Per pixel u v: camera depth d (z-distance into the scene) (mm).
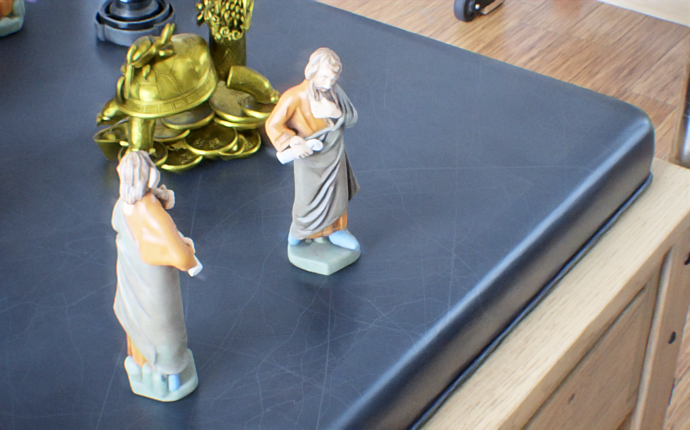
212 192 839
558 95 942
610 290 853
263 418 663
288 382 686
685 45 2374
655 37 2402
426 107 929
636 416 1048
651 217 923
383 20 2471
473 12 2429
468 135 896
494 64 984
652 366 1012
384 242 791
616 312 893
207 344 713
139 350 662
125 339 717
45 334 721
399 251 783
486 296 768
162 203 619
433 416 755
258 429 657
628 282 866
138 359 672
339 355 704
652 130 927
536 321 827
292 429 658
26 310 739
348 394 681
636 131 910
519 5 2521
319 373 692
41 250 787
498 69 976
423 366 722
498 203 826
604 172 873
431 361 728
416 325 727
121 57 998
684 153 986
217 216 816
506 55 2347
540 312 834
